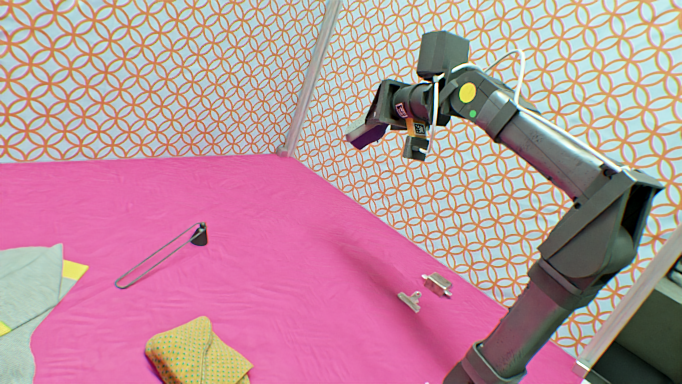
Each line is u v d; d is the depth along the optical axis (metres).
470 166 1.124
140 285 0.754
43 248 0.749
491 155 1.086
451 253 1.183
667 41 0.843
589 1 0.920
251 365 0.654
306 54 1.378
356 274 1.012
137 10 0.964
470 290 1.125
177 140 1.207
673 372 1.627
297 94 1.440
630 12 0.876
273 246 0.999
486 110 0.572
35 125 0.938
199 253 0.886
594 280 0.468
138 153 1.144
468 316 1.014
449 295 1.040
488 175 1.096
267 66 1.294
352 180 1.379
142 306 0.714
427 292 1.047
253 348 0.715
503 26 1.037
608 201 0.438
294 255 0.996
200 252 0.890
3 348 0.570
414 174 1.233
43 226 0.803
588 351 0.961
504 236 1.085
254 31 1.201
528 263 1.054
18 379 0.540
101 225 0.861
